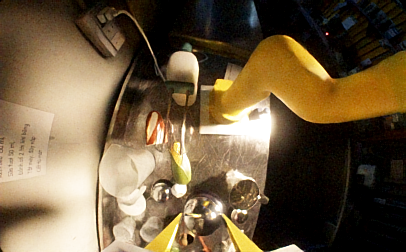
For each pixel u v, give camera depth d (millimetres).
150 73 386
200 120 351
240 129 358
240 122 359
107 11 120
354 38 542
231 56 530
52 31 71
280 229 597
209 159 348
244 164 356
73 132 168
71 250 98
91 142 225
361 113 56
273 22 1927
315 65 86
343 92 74
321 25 723
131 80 315
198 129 363
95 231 201
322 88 89
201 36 450
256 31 509
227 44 459
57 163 128
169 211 302
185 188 297
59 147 134
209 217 125
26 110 67
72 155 167
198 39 454
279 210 1122
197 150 350
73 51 126
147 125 304
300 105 117
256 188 267
